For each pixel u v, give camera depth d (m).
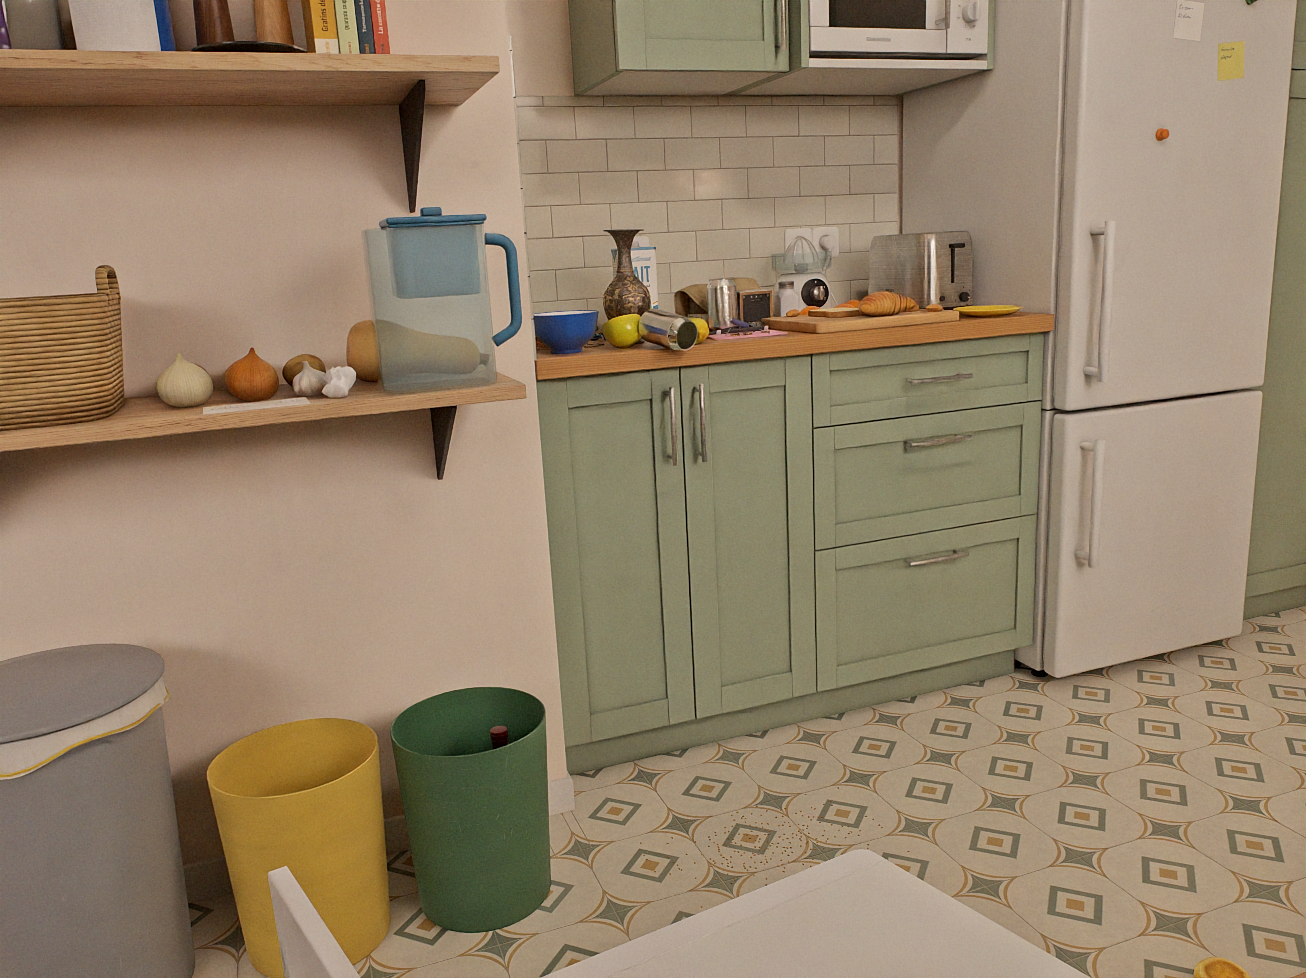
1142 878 1.718
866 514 2.223
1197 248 2.288
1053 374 2.296
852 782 2.072
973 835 1.867
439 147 1.695
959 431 2.257
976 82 2.394
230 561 1.710
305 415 1.411
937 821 1.920
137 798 1.450
